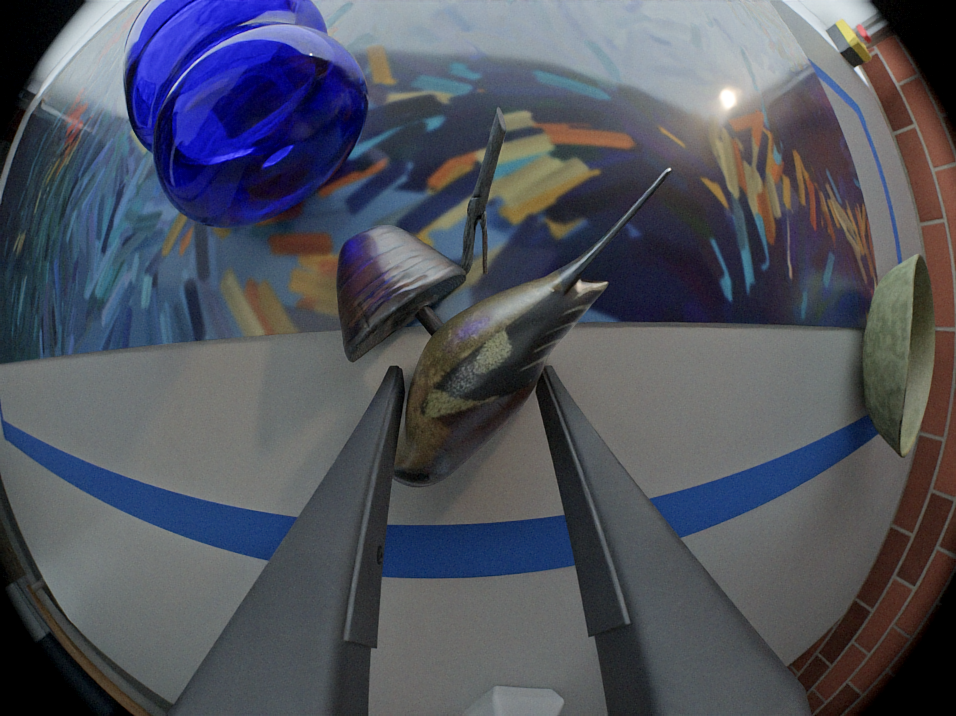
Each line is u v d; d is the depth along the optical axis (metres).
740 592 0.148
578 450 0.078
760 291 0.127
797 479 0.142
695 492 0.134
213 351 0.115
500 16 0.108
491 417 0.089
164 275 0.109
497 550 0.129
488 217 0.117
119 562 0.118
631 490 0.066
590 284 0.087
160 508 0.118
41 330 0.097
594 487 0.068
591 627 0.052
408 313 0.100
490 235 0.118
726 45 0.114
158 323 0.110
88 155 0.090
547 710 0.121
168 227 0.107
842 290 0.133
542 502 0.129
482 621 0.133
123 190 0.100
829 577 0.171
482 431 0.091
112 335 0.108
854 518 0.163
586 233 0.120
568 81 0.114
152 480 0.117
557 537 0.131
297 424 0.120
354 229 0.115
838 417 0.143
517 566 0.131
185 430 0.117
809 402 0.138
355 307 0.092
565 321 0.083
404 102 0.111
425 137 0.113
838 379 0.140
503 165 0.116
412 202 0.115
